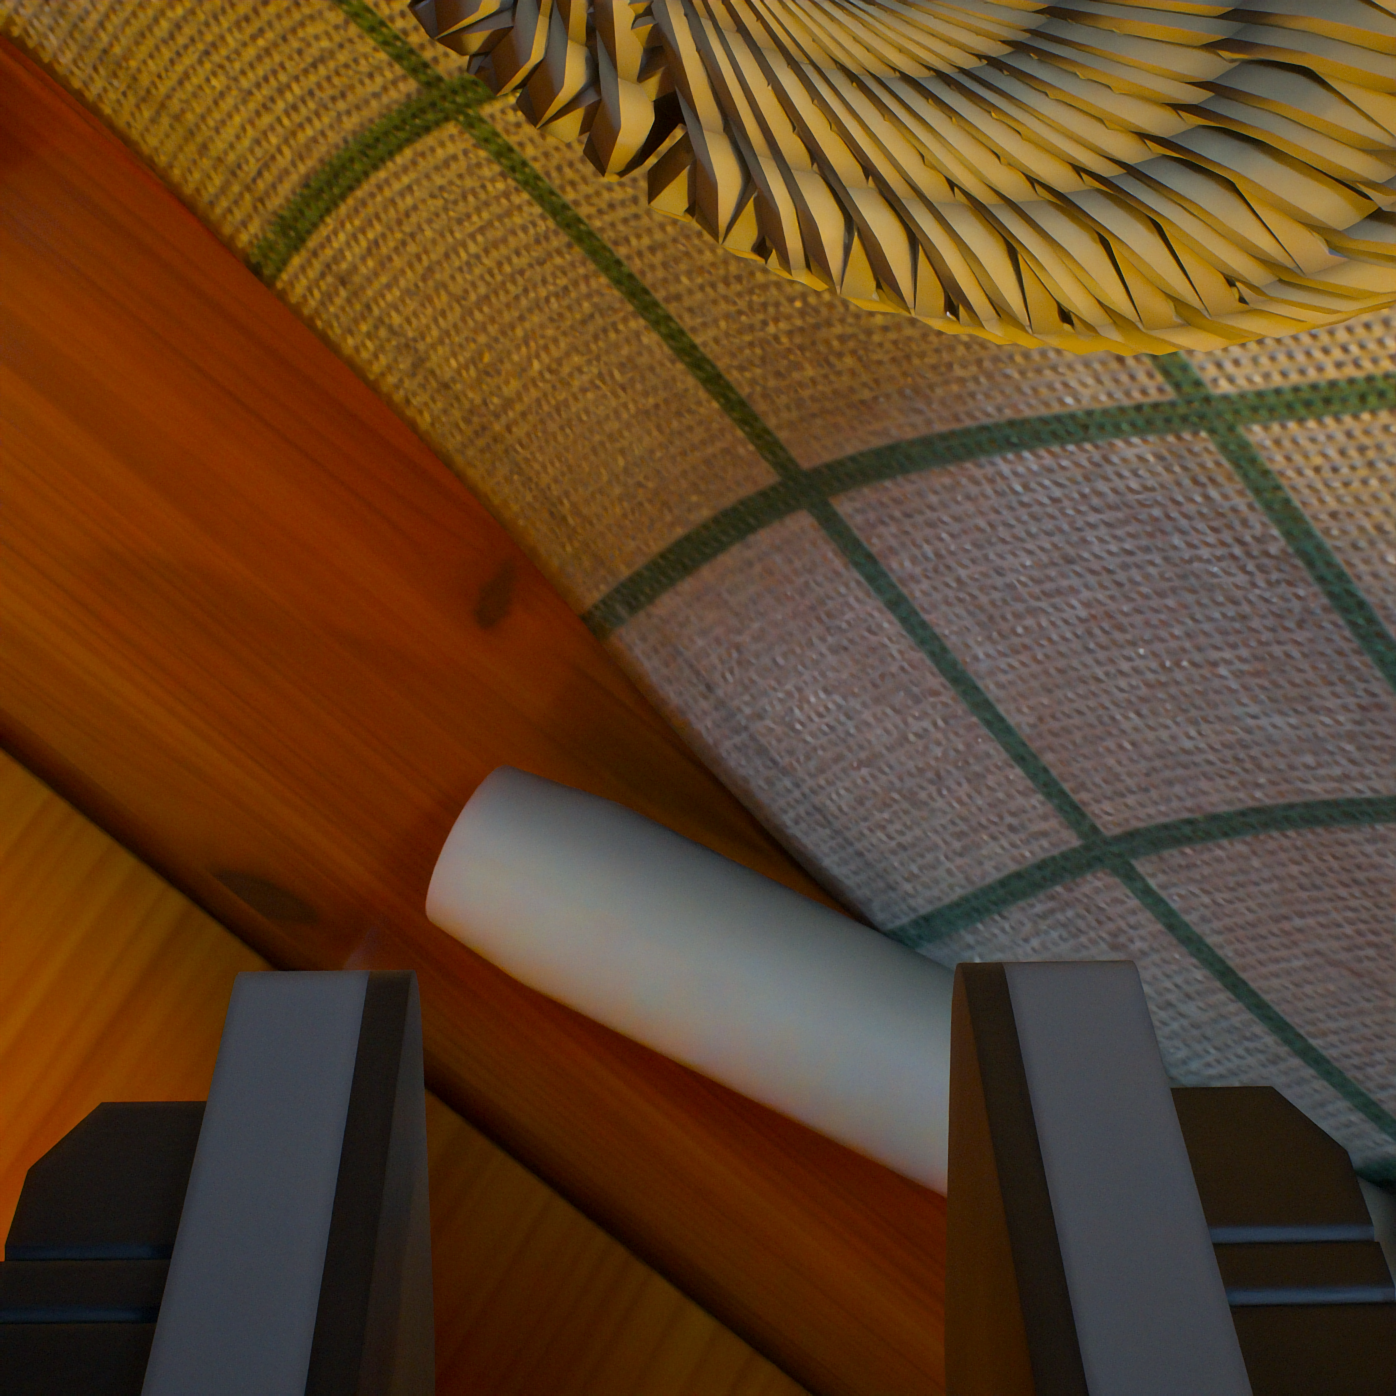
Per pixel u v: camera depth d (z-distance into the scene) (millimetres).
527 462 335
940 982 361
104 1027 450
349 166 312
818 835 362
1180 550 295
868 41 148
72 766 449
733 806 370
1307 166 142
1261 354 270
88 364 366
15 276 360
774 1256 457
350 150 310
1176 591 300
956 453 300
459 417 334
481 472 340
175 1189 130
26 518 401
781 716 347
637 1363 472
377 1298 119
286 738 411
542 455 332
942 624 322
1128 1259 118
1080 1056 131
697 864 366
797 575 327
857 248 160
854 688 337
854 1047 357
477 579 360
